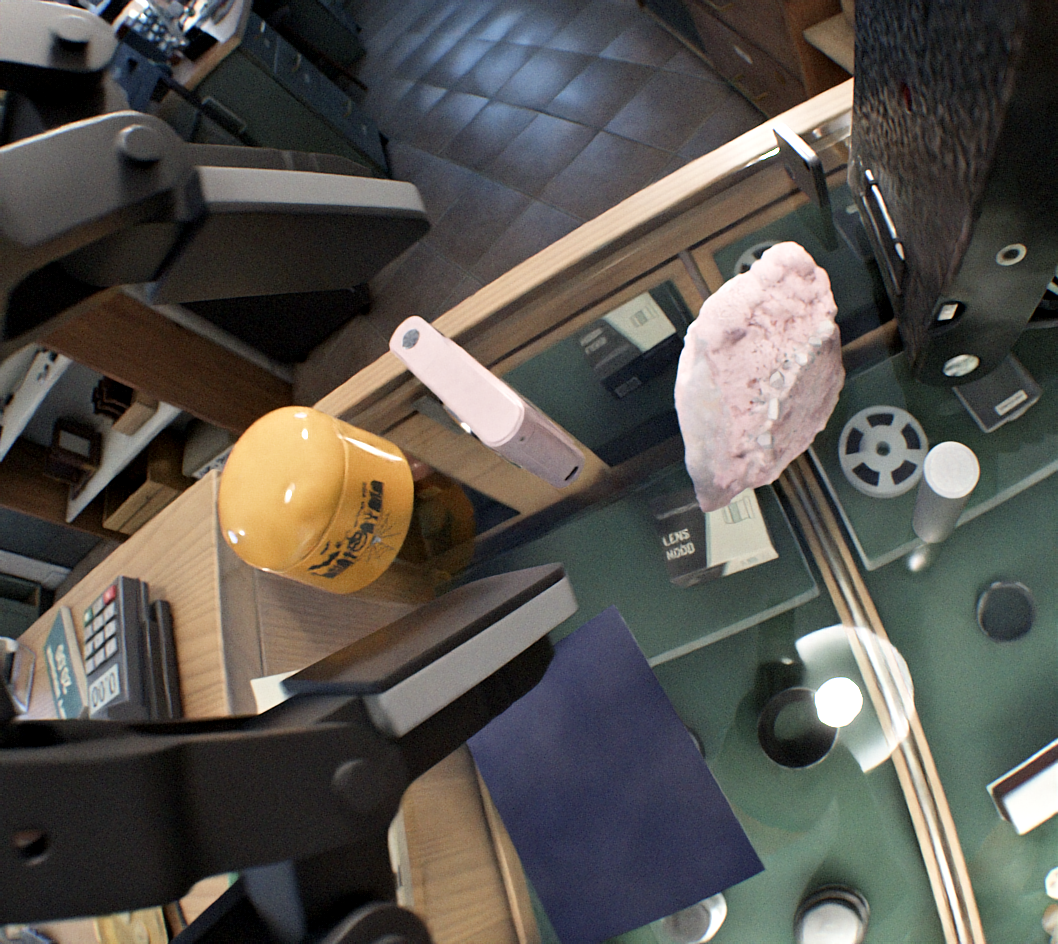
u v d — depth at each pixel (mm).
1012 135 102
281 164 73
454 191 1961
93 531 2018
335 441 320
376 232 83
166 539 510
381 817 55
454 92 2204
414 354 308
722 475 241
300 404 2032
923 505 181
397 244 90
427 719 68
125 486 2181
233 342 1914
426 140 2175
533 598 80
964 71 108
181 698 433
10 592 2765
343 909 52
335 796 52
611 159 1628
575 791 257
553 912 241
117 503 2112
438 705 65
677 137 1525
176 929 367
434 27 2552
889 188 192
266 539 306
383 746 58
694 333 220
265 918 56
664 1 1426
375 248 88
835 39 793
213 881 359
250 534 309
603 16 1889
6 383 1656
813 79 927
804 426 237
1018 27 78
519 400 269
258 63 1564
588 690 270
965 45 102
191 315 1785
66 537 2551
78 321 1377
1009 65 87
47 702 588
